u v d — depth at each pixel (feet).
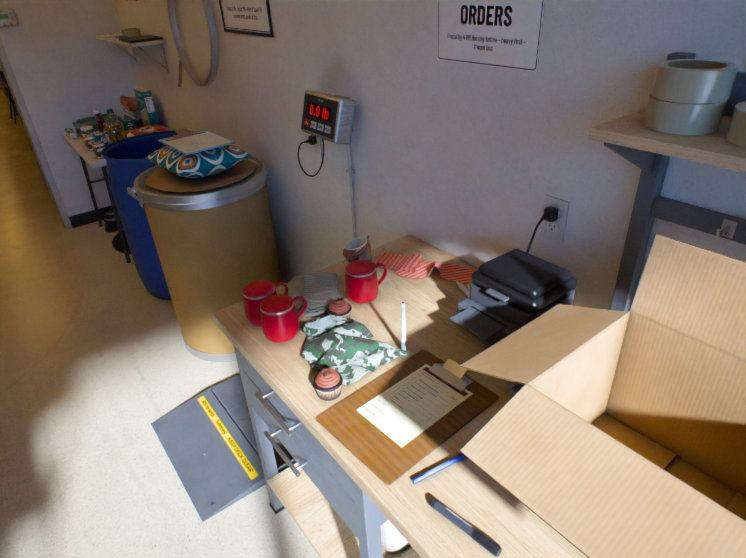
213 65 8.591
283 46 6.873
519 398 2.536
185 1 8.970
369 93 5.750
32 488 6.664
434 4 4.572
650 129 2.805
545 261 4.234
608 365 3.197
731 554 1.847
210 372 8.435
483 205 4.943
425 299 4.828
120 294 10.696
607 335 2.998
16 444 7.322
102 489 6.594
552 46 3.817
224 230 7.522
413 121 5.327
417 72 5.034
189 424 7.376
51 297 10.738
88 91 12.768
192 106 10.543
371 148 6.079
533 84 4.055
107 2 12.301
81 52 12.375
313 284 5.042
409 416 3.567
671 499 2.029
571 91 3.820
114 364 8.742
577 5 3.565
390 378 3.911
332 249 7.771
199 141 7.583
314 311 4.692
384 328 4.474
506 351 3.013
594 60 3.603
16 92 11.927
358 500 3.643
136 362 8.757
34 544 5.991
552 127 4.052
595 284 4.237
